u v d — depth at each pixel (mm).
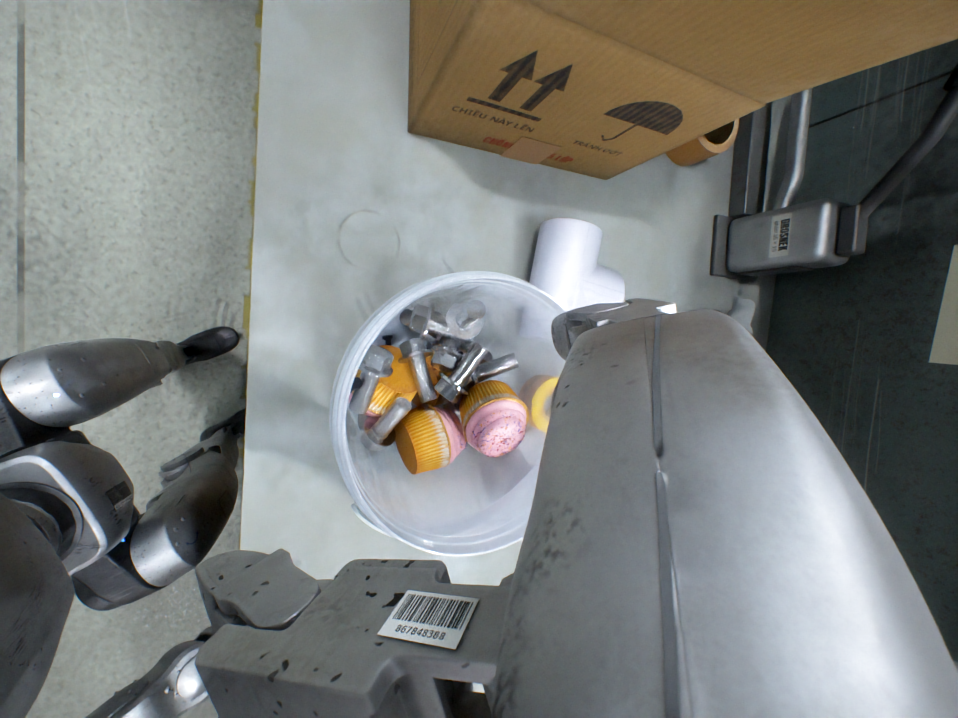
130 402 1005
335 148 369
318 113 360
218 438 865
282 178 353
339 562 409
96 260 951
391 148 389
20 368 410
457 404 413
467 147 421
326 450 392
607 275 431
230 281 1067
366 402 319
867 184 565
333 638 59
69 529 376
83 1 897
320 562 401
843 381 579
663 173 538
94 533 396
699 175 567
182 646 418
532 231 463
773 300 671
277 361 366
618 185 509
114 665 1046
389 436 350
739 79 289
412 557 442
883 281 544
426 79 329
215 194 1034
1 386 400
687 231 568
